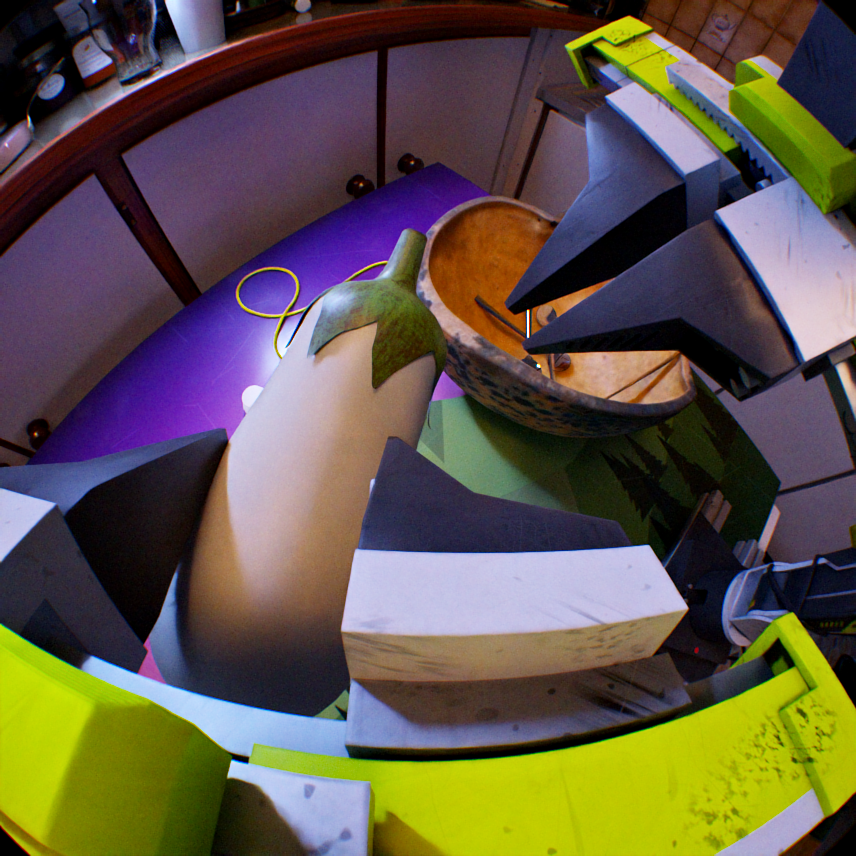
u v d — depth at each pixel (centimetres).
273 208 58.4
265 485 8.7
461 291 45.3
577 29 54.8
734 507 47.8
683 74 5.7
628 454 48.9
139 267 45.8
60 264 33.4
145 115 26.7
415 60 48.1
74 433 42.1
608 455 48.6
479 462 46.7
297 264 54.4
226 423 45.3
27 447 45.4
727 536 46.2
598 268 9.4
